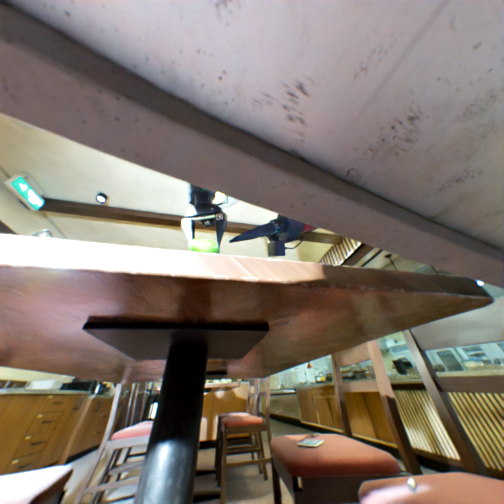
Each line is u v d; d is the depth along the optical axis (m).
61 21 0.088
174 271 0.179
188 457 0.279
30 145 2.150
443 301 0.249
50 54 0.077
